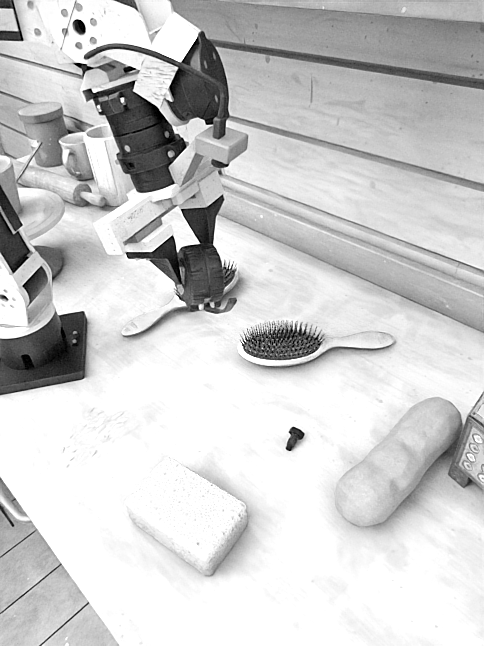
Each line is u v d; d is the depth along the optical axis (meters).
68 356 0.724
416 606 0.457
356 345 0.707
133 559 0.507
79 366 0.707
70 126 1.381
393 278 0.801
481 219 0.670
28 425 0.650
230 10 0.801
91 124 1.304
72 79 1.261
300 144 0.832
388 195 0.757
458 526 0.512
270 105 0.837
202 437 0.618
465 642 0.433
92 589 0.487
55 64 1.286
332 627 0.449
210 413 0.647
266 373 0.695
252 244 0.960
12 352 0.686
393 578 0.477
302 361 0.686
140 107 0.453
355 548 0.501
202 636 0.450
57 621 1.288
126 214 0.467
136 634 0.454
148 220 0.491
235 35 0.819
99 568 0.502
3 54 1.486
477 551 0.492
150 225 0.492
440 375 0.672
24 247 0.647
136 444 0.616
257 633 0.449
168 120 0.452
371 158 0.749
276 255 0.925
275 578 0.484
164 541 0.502
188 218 0.569
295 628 0.450
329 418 0.628
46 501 0.564
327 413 0.635
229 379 0.691
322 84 0.745
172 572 0.495
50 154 1.298
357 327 0.757
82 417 0.655
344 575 0.482
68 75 1.267
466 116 0.620
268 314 0.794
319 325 0.766
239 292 0.844
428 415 0.551
